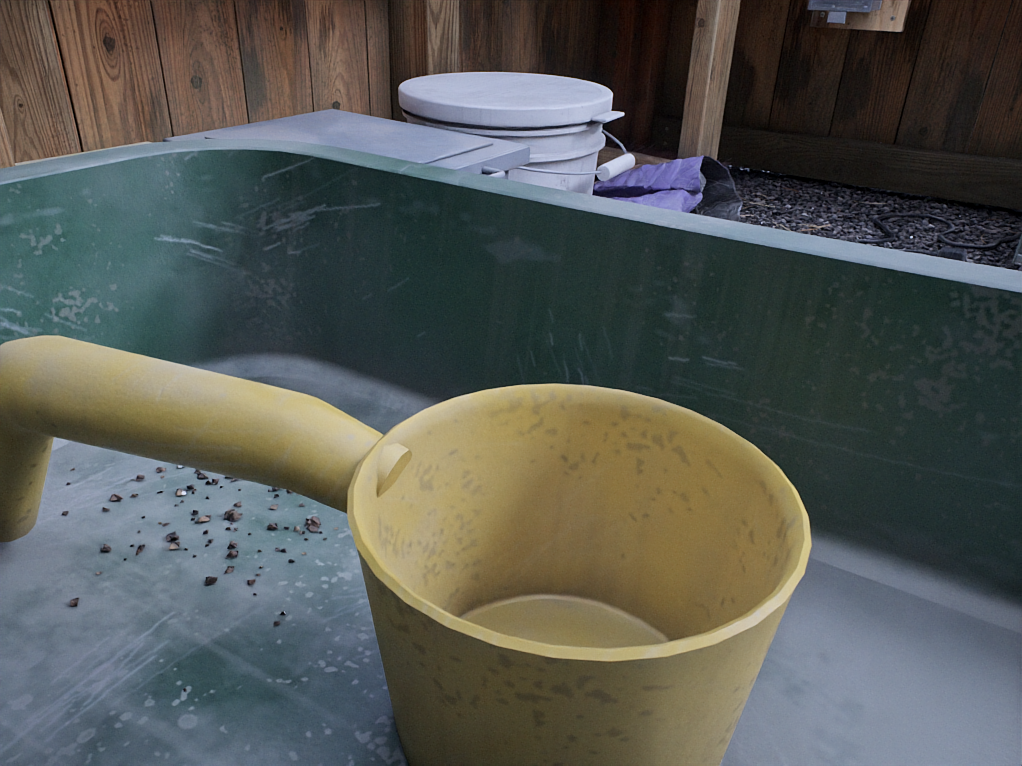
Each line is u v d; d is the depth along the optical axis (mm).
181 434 184
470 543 211
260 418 180
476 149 1005
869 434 237
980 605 229
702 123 1430
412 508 192
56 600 223
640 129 2143
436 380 311
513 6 1771
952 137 1845
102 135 1134
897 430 233
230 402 183
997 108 1783
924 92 1845
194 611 220
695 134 1442
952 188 1839
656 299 261
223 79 1258
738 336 250
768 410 250
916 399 229
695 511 198
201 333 332
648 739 143
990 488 225
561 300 278
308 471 177
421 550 198
